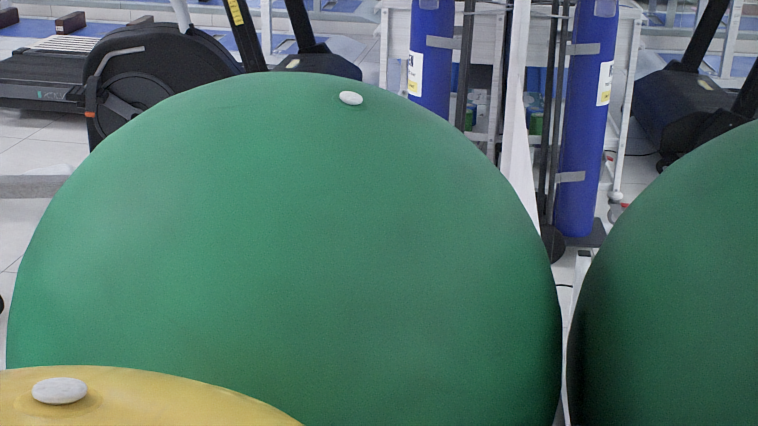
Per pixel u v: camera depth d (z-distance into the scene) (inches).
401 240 30.44
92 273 30.69
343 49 221.21
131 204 31.22
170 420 15.70
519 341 32.51
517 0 92.44
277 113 32.96
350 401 28.80
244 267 29.09
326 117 33.04
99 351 29.76
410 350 29.53
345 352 28.82
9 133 162.34
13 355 33.64
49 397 15.21
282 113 32.97
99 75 120.10
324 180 30.77
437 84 113.84
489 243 32.67
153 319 29.18
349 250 29.68
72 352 30.45
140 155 32.74
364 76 204.09
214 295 28.93
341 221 30.02
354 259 29.61
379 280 29.61
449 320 30.39
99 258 30.72
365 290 29.33
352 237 29.89
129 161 32.72
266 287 28.90
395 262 30.04
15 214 129.76
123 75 120.10
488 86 198.74
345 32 244.38
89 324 30.17
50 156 151.97
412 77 114.60
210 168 31.07
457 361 30.32
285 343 28.56
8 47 219.20
